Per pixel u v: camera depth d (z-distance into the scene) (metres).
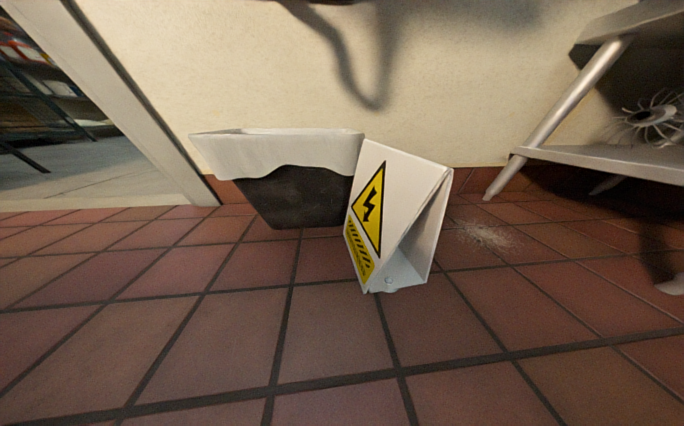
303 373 0.206
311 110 0.417
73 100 2.403
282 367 0.211
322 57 0.348
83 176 0.887
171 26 0.298
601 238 0.440
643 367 0.212
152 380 0.200
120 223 0.496
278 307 0.278
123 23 0.290
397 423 0.172
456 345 0.232
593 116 0.505
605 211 0.568
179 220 0.511
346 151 0.284
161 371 0.207
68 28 0.279
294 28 0.314
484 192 0.703
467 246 0.411
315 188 0.355
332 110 0.421
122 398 0.187
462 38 0.348
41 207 0.576
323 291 0.303
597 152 0.407
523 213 0.555
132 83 0.347
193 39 0.311
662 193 0.578
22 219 0.514
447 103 0.437
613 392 0.192
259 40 0.321
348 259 0.372
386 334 0.245
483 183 0.661
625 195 0.651
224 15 0.295
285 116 0.420
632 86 0.453
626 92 0.463
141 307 0.277
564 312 0.272
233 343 0.233
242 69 0.348
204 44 0.317
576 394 0.191
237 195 0.581
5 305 0.279
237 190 0.565
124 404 0.183
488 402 0.185
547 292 0.303
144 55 0.320
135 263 0.360
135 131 0.398
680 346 0.231
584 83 0.369
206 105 0.387
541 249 0.402
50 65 1.942
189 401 0.186
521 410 0.180
